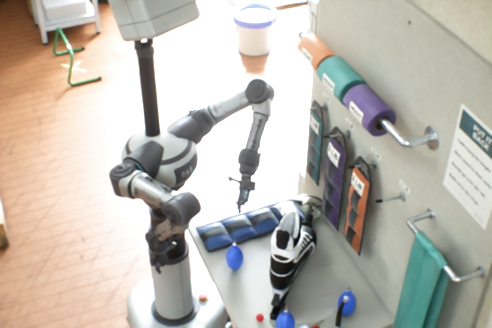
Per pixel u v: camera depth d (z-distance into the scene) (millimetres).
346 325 2095
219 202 3707
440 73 1599
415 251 1741
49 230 3532
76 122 4250
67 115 4306
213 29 5157
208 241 2329
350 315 2124
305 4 5484
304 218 2432
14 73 4683
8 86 4559
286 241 1966
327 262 2293
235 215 2462
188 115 2399
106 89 4532
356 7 1889
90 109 4357
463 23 1504
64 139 4118
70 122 4250
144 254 3413
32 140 4109
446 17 1556
